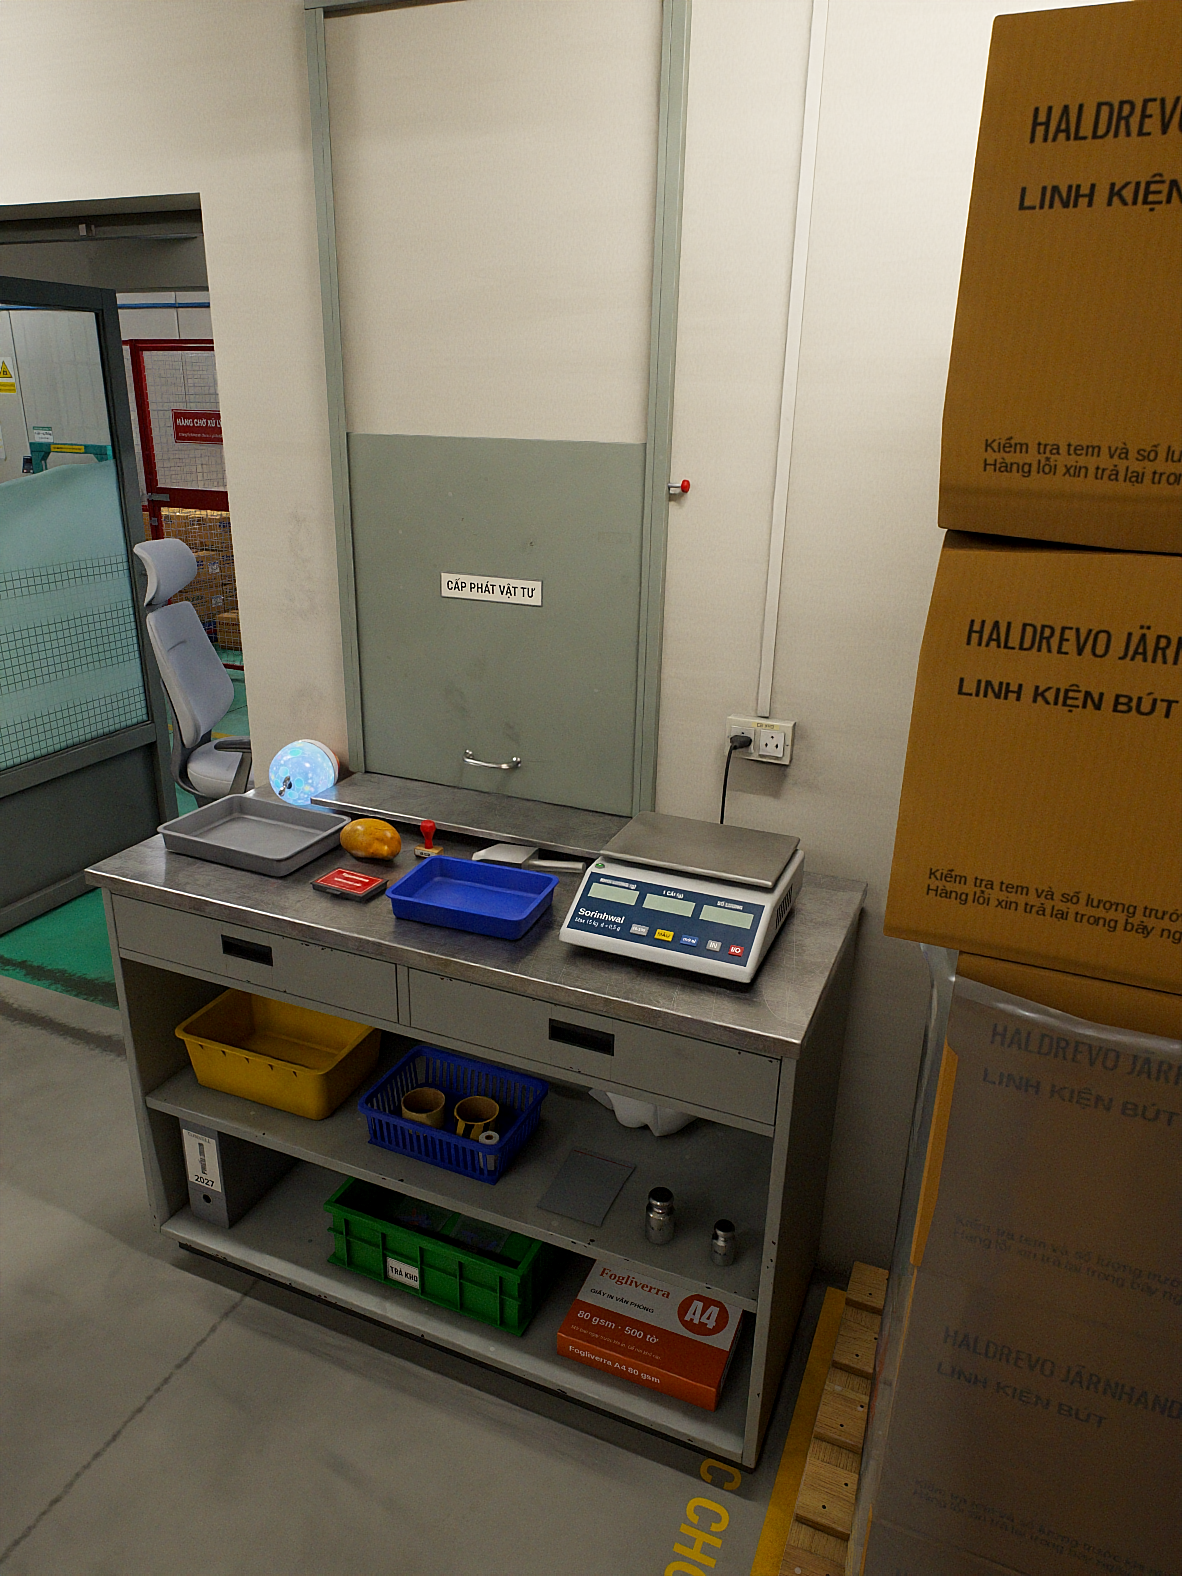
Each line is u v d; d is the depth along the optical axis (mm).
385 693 2215
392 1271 2058
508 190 1816
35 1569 1659
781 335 1716
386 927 1724
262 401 2139
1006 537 756
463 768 2196
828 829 1946
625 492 1877
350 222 1947
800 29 1574
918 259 1606
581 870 1853
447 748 2197
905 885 797
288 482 2175
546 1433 1892
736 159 1662
